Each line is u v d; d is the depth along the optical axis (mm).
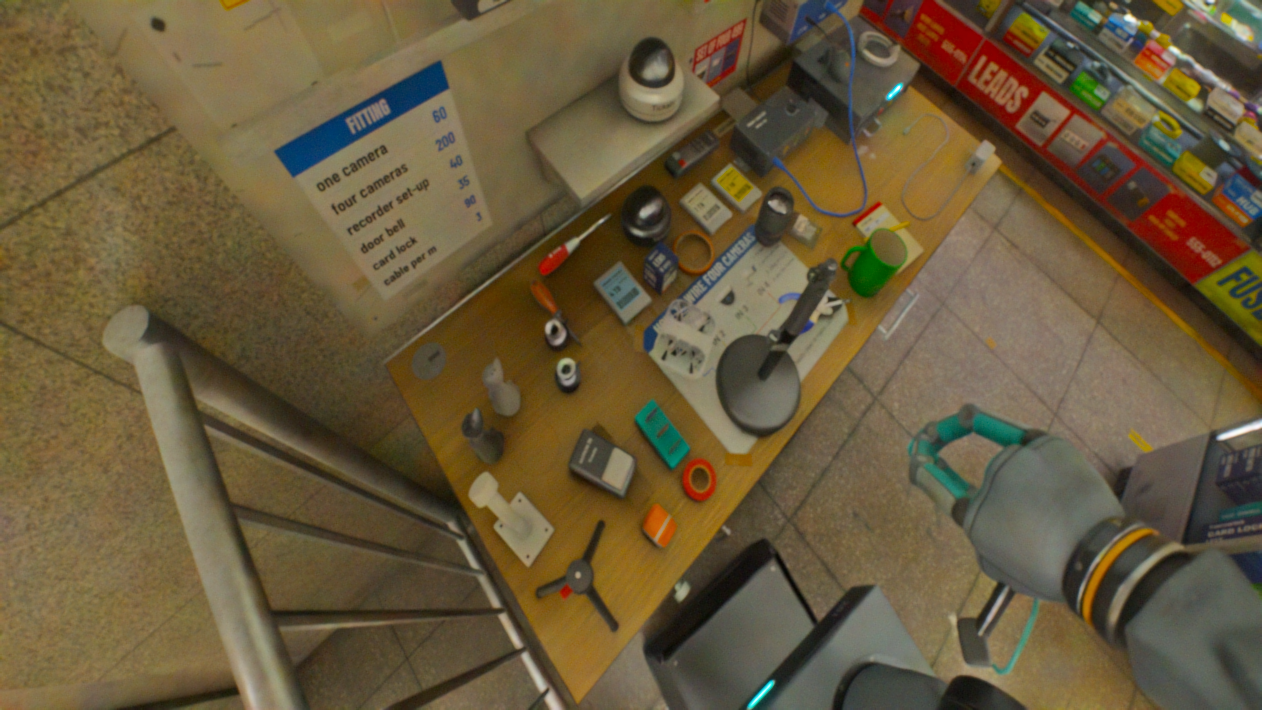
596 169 642
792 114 972
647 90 649
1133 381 1824
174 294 453
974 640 288
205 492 370
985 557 283
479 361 746
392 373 724
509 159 671
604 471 662
